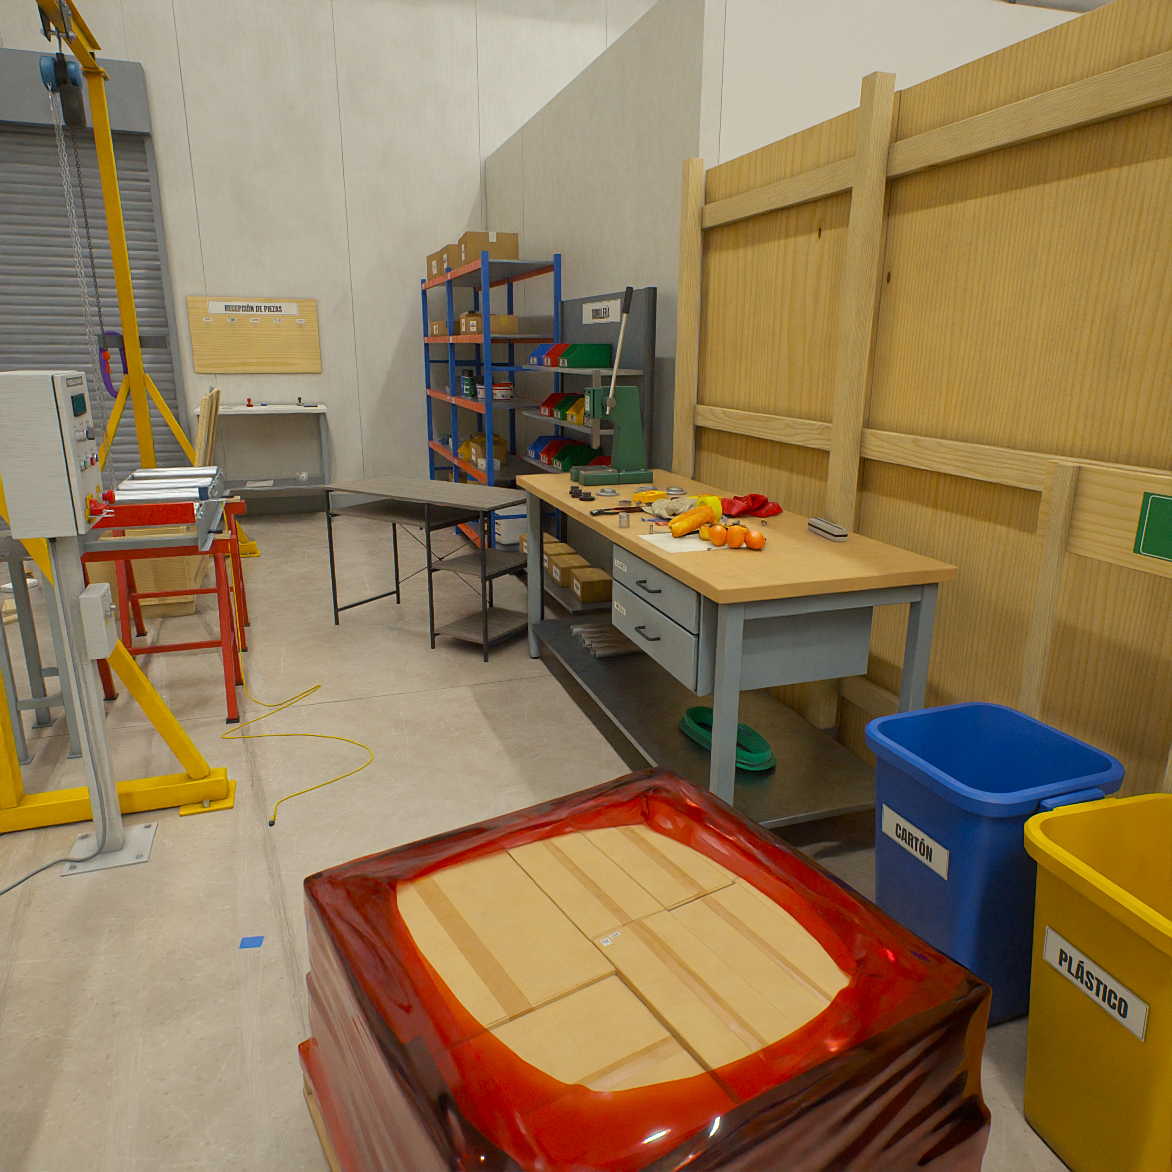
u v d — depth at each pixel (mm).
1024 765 1995
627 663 3549
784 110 3827
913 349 2625
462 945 1411
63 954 2115
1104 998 1431
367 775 2988
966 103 2355
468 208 7442
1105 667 2087
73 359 6752
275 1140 1624
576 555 4954
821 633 2382
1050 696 2248
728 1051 1197
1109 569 2055
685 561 2359
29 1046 1842
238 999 1970
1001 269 2286
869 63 3898
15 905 2299
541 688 3751
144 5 6369
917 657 2388
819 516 3167
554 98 5531
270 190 6928
